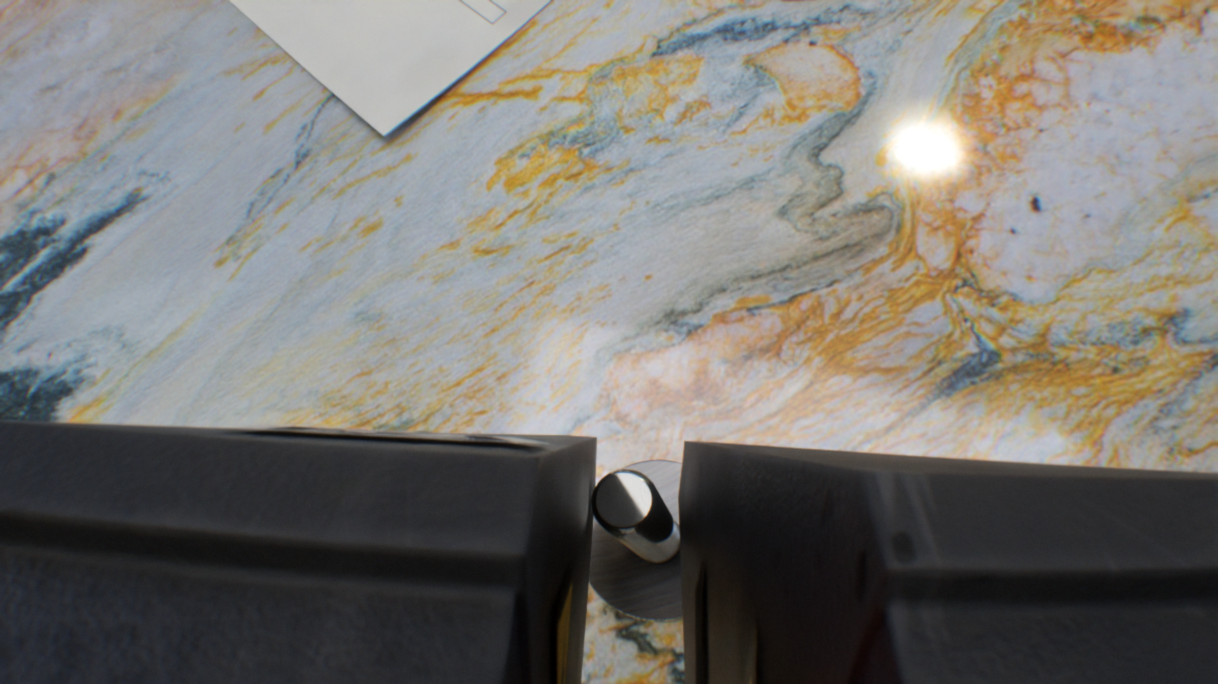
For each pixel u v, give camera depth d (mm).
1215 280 163
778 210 183
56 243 211
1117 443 157
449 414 179
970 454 161
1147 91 178
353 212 198
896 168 182
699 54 198
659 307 180
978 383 165
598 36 204
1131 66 181
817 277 177
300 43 217
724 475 74
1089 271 168
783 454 56
